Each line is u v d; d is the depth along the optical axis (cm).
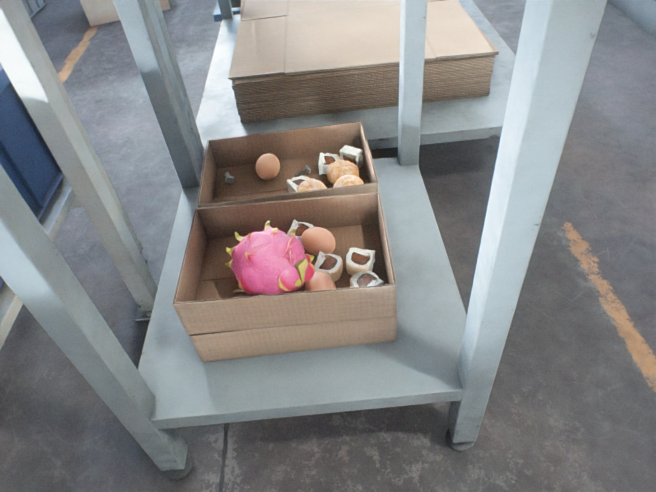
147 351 77.2
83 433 89.7
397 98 123.8
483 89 124.0
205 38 220.1
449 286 81.8
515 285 52.8
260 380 72.0
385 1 145.8
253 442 86.0
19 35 67.3
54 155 79.7
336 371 72.1
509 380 90.6
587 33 34.0
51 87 74.0
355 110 125.2
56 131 76.7
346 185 83.2
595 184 128.1
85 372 59.2
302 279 65.9
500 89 127.1
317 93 121.2
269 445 85.4
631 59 175.1
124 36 229.6
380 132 117.0
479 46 119.2
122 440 88.1
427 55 117.6
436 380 69.8
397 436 84.8
